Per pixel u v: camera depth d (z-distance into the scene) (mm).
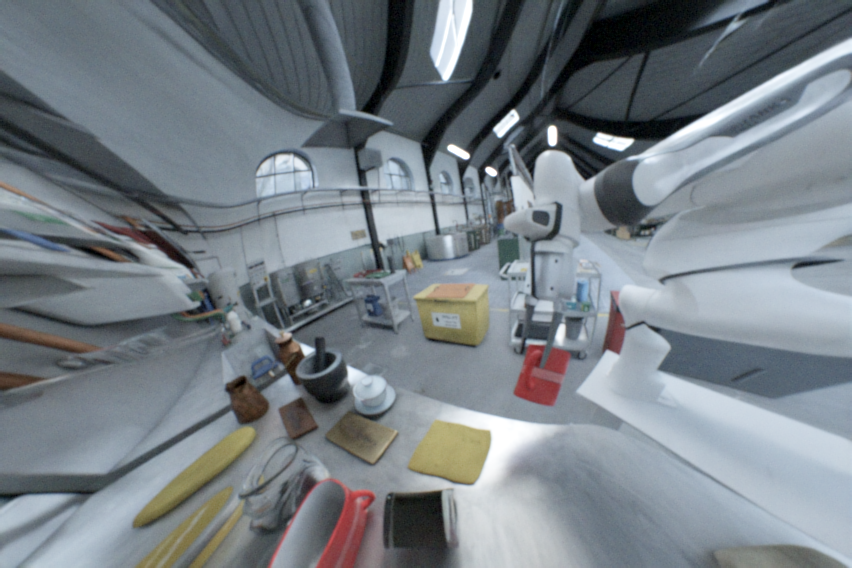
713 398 438
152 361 606
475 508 219
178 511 302
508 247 3929
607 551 192
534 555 187
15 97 1274
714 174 292
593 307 1508
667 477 231
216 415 477
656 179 164
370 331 3016
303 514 199
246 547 241
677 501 219
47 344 483
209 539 243
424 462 337
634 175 168
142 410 494
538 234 288
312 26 1849
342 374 565
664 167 164
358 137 2938
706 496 226
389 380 1916
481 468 297
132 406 488
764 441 384
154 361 611
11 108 1337
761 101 192
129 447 442
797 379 926
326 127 2392
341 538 181
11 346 483
